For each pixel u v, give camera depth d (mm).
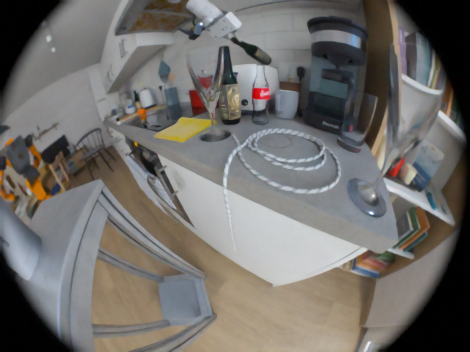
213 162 231
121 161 2219
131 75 1281
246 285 680
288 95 348
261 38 441
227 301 599
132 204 1314
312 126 351
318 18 133
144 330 217
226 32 304
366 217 108
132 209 1254
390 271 279
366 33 89
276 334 369
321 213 133
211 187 308
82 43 635
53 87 936
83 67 1383
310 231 188
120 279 639
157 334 354
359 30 93
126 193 1468
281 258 312
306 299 519
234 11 346
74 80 1387
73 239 81
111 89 1590
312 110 356
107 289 530
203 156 250
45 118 1051
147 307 510
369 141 266
